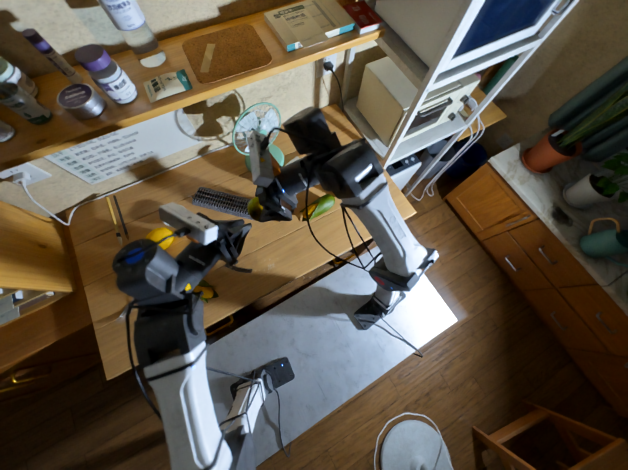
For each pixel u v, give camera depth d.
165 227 0.849
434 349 1.441
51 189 0.768
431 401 1.352
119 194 0.884
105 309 0.753
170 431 0.295
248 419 0.448
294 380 0.736
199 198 0.870
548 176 1.224
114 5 0.432
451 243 1.669
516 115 1.477
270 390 0.639
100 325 0.738
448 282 1.578
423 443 1.254
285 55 0.577
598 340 1.218
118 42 0.547
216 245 0.379
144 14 0.528
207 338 1.315
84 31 0.505
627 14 0.966
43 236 0.775
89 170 0.771
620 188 1.002
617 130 1.118
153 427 1.264
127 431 1.255
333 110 1.055
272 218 0.491
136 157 0.815
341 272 0.852
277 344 0.768
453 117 0.982
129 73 0.539
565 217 1.149
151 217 0.859
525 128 1.466
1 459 1.198
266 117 0.770
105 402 1.292
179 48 0.571
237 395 0.544
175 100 0.518
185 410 0.299
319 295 0.823
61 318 0.767
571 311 1.270
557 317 1.359
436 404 1.348
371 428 1.299
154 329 0.307
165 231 0.784
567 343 1.378
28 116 0.458
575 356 1.368
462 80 0.859
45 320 0.764
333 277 0.845
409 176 1.380
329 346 0.772
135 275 0.283
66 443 1.229
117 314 0.750
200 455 0.295
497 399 1.367
